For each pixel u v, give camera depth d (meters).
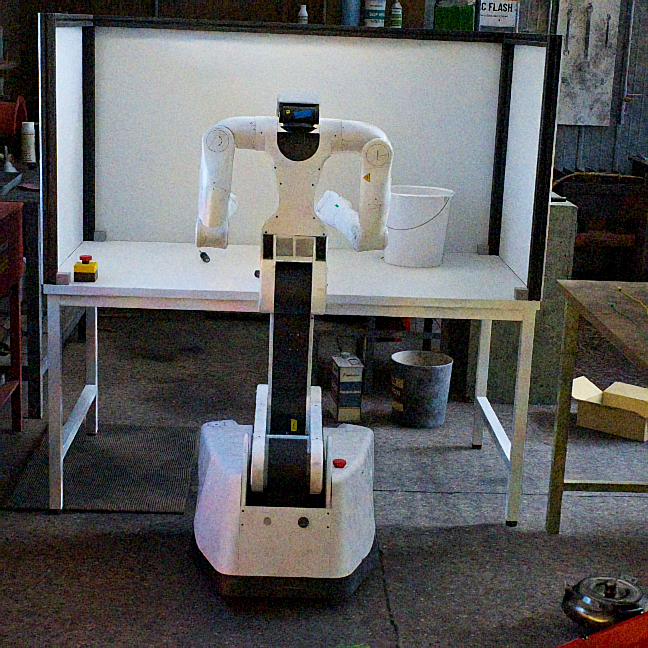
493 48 4.637
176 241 4.772
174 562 3.814
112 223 4.748
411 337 5.581
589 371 6.173
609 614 3.366
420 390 5.144
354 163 4.722
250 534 3.482
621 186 7.069
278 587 3.479
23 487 4.339
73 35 4.356
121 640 3.325
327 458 3.534
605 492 4.550
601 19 7.484
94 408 4.869
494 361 5.534
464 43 4.629
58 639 3.317
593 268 7.873
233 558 3.476
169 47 4.601
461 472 4.692
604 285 3.954
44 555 3.825
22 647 3.267
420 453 4.883
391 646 3.354
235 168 4.713
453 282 4.243
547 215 3.941
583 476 4.705
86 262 4.010
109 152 4.685
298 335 3.731
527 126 4.308
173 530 4.052
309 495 3.733
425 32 4.577
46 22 3.763
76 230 4.558
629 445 5.083
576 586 3.485
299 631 3.415
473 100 4.680
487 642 3.398
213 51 4.609
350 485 3.573
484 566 3.879
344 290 4.042
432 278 4.296
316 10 7.438
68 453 4.692
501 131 4.672
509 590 3.720
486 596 3.674
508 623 3.512
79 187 4.595
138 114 4.655
